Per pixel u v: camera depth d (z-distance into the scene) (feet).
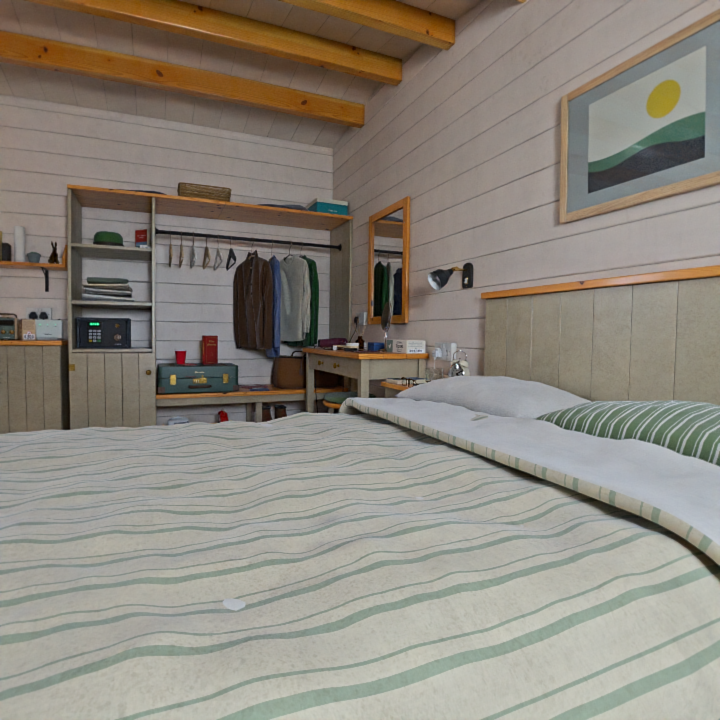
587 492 2.461
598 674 1.470
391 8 7.032
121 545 1.972
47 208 10.197
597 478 2.477
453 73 7.583
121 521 2.156
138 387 9.801
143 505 2.371
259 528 2.179
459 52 7.418
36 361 9.150
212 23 7.703
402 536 2.081
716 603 1.798
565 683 1.437
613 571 1.808
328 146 12.664
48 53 8.291
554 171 5.681
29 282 10.135
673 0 4.260
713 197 4.011
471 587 1.699
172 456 3.432
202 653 1.304
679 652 1.552
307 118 11.308
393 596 1.615
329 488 2.734
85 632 1.359
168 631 1.352
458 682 1.355
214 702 1.154
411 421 4.200
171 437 4.024
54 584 1.618
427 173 8.369
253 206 10.528
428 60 8.273
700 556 1.984
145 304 9.787
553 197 5.702
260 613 1.555
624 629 1.602
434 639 1.464
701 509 2.117
